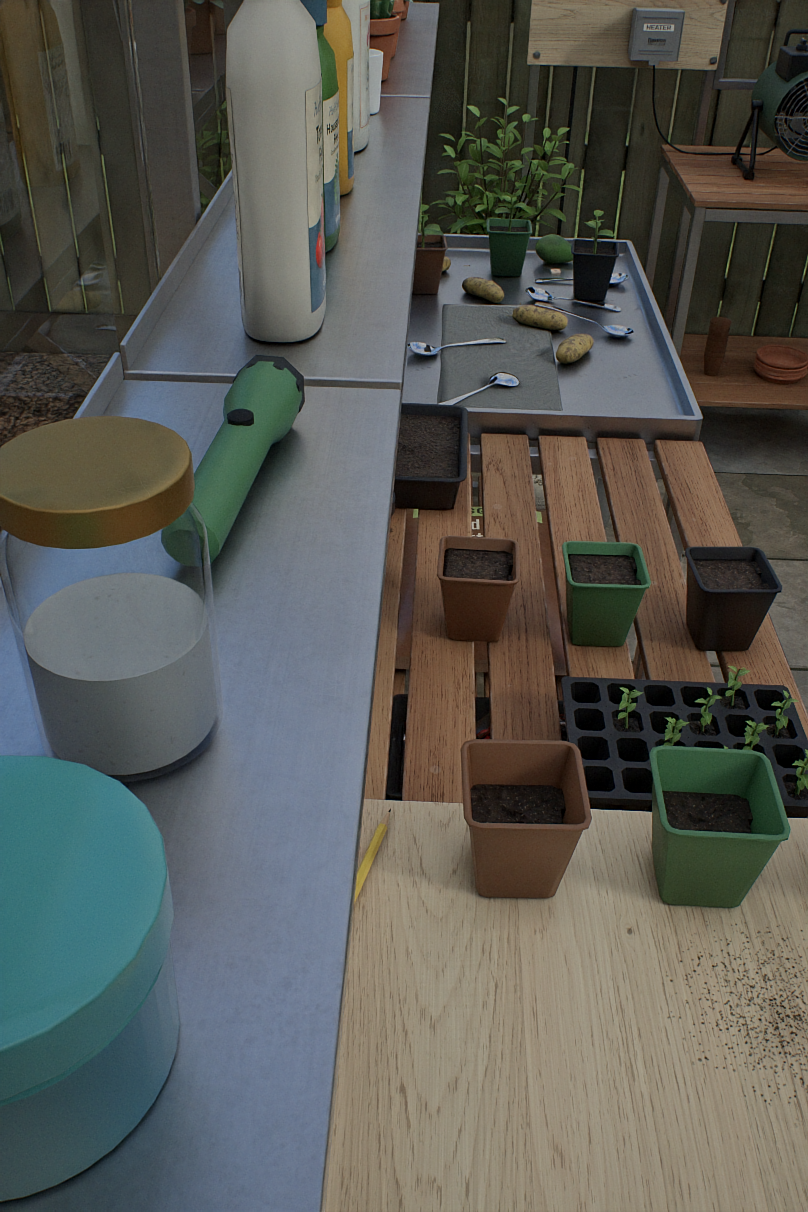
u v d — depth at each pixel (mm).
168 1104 307
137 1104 296
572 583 1180
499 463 1592
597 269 2086
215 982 339
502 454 1615
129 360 704
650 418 1657
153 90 852
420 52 1660
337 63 958
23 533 347
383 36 1428
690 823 817
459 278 2221
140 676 381
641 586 1178
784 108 2868
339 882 372
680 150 3089
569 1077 713
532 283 2205
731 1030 742
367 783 1064
